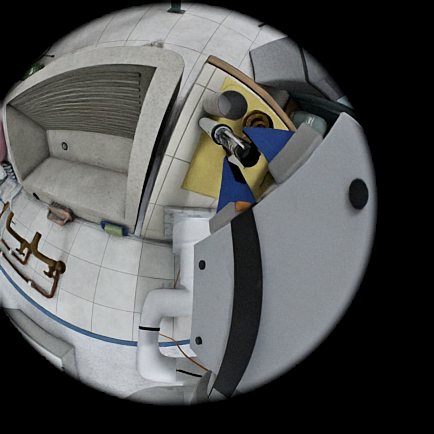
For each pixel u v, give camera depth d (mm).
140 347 100
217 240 54
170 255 489
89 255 347
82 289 249
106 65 75
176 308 196
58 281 211
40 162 335
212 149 208
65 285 220
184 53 359
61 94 105
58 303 154
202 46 281
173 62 87
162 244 512
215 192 292
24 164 208
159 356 90
